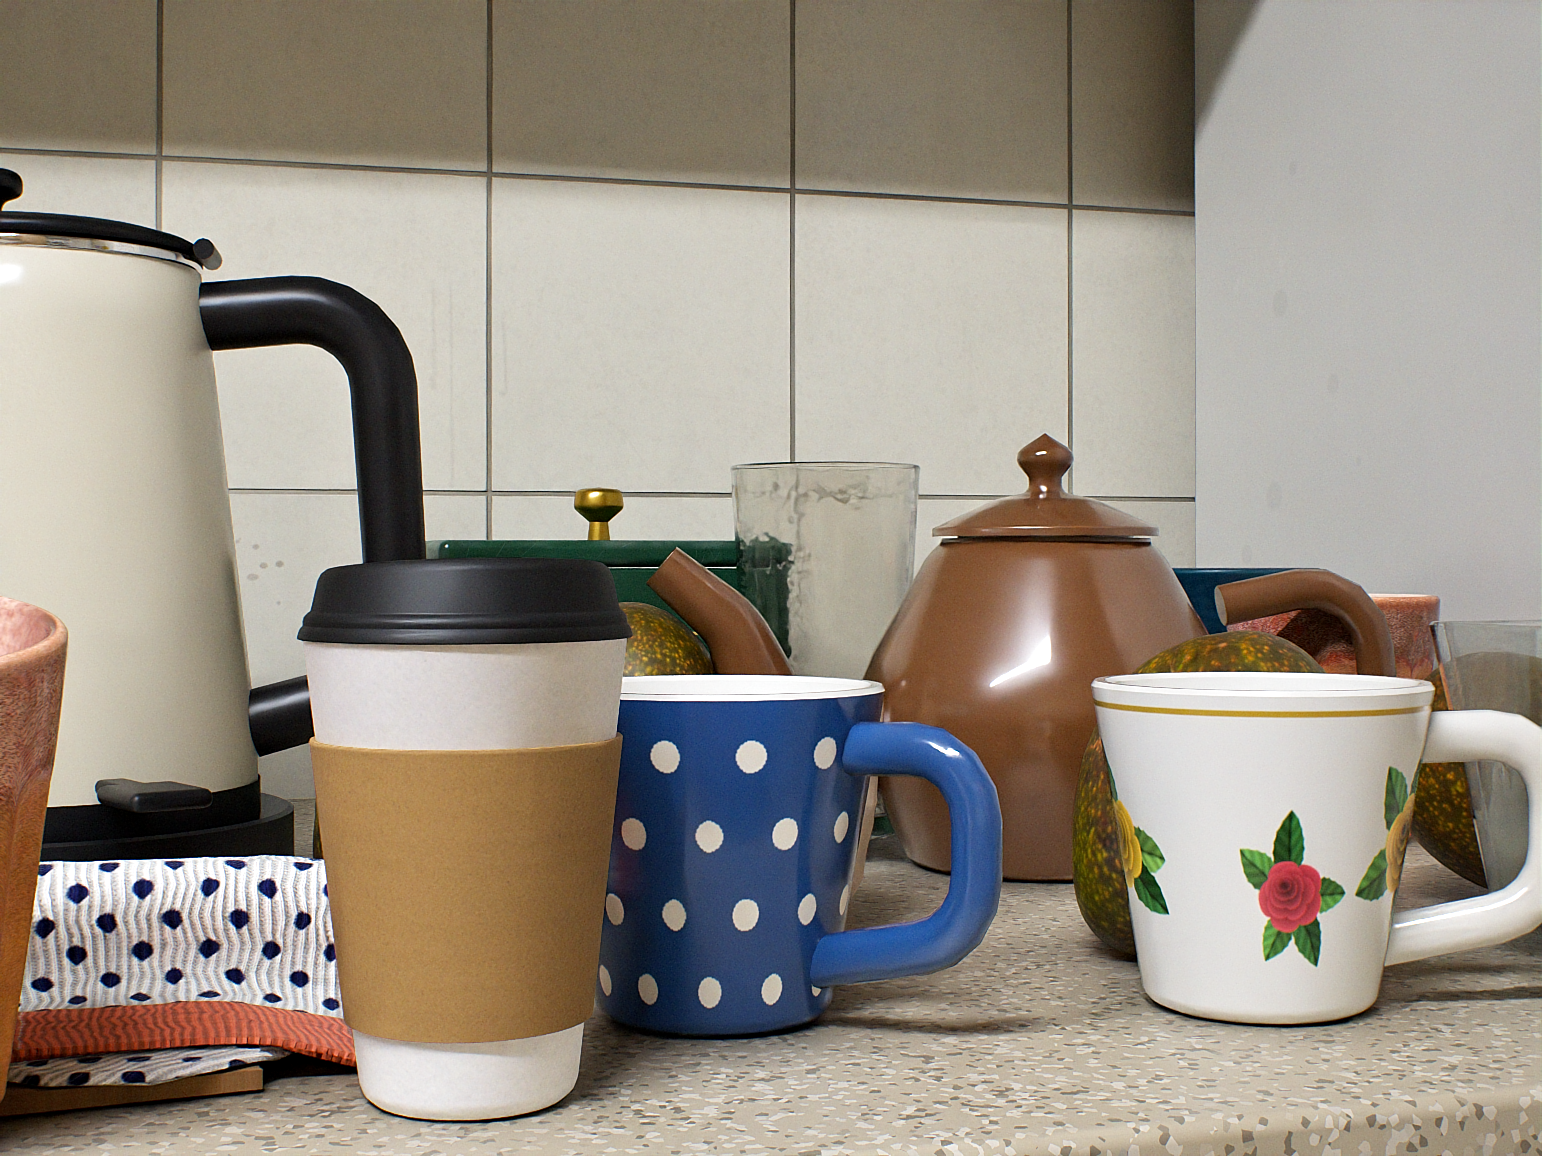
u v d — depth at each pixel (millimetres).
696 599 714
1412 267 856
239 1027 430
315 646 396
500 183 967
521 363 970
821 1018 487
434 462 959
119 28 915
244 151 932
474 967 389
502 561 388
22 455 636
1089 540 698
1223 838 469
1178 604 705
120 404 655
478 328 964
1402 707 468
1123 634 681
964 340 1038
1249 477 983
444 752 383
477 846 386
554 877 394
